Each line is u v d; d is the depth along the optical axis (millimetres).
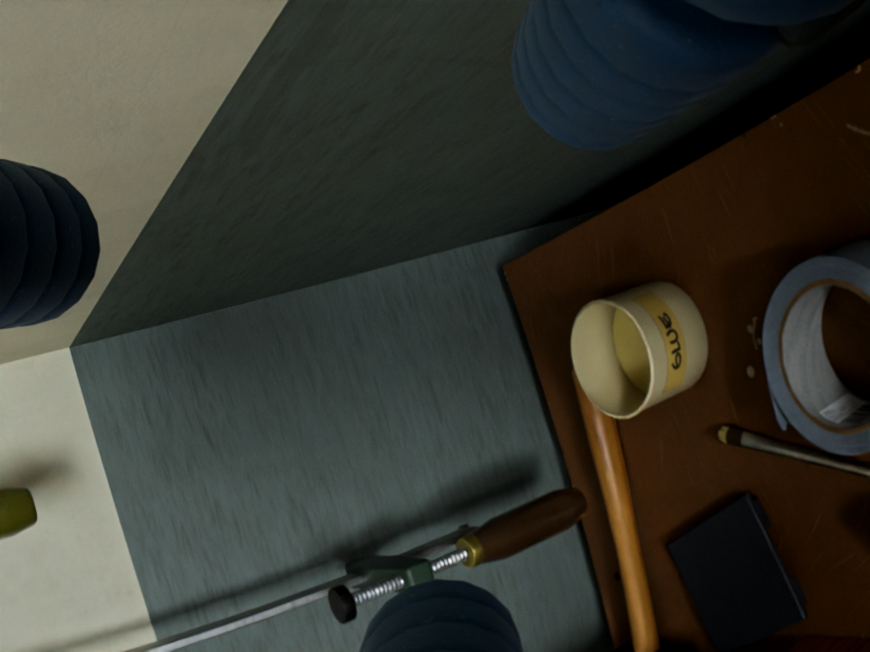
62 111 271
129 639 640
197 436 695
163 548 665
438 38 300
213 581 667
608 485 639
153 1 222
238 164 374
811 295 433
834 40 458
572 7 54
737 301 521
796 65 494
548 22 62
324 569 689
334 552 695
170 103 290
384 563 584
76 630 633
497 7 286
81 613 637
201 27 244
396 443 733
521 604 720
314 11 254
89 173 331
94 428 678
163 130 312
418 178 492
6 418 664
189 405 700
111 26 228
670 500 609
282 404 718
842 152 420
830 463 451
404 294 771
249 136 344
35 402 673
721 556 544
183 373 706
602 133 72
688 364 546
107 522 661
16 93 249
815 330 453
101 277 497
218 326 723
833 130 422
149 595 653
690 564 576
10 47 223
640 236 597
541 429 769
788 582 485
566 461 725
